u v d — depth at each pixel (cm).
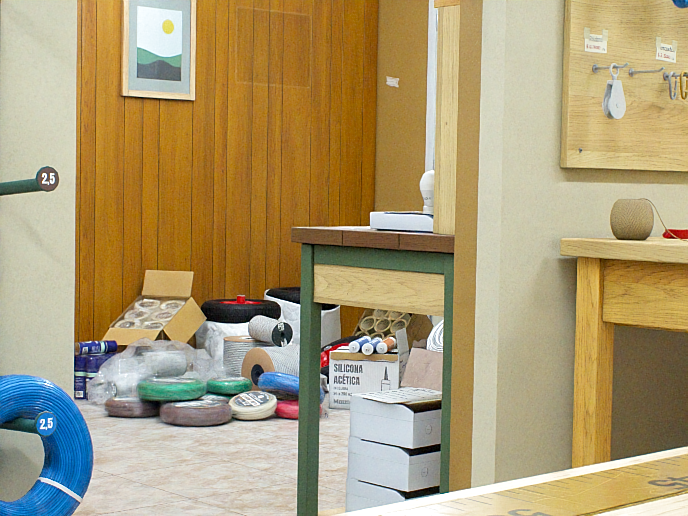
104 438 516.3
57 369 202.6
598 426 273.3
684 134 300.9
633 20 286.8
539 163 272.1
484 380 269.5
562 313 279.3
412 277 289.5
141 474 454.3
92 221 657.4
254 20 715.6
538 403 275.7
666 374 304.3
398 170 764.4
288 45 731.5
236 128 711.4
